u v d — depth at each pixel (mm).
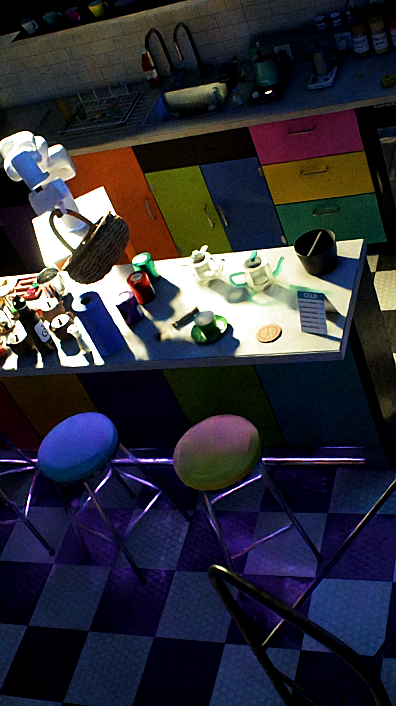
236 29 4576
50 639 3635
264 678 3200
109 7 4631
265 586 3471
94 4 4596
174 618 3507
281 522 3661
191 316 3307
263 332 3100
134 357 3249
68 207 3963
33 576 3903
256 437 3140
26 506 3870
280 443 3738
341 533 3526
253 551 3606
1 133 5041
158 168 4611
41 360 3427
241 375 3481
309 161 4343
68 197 3946
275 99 4257
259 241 4798
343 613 3277
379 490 3610
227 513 3789
